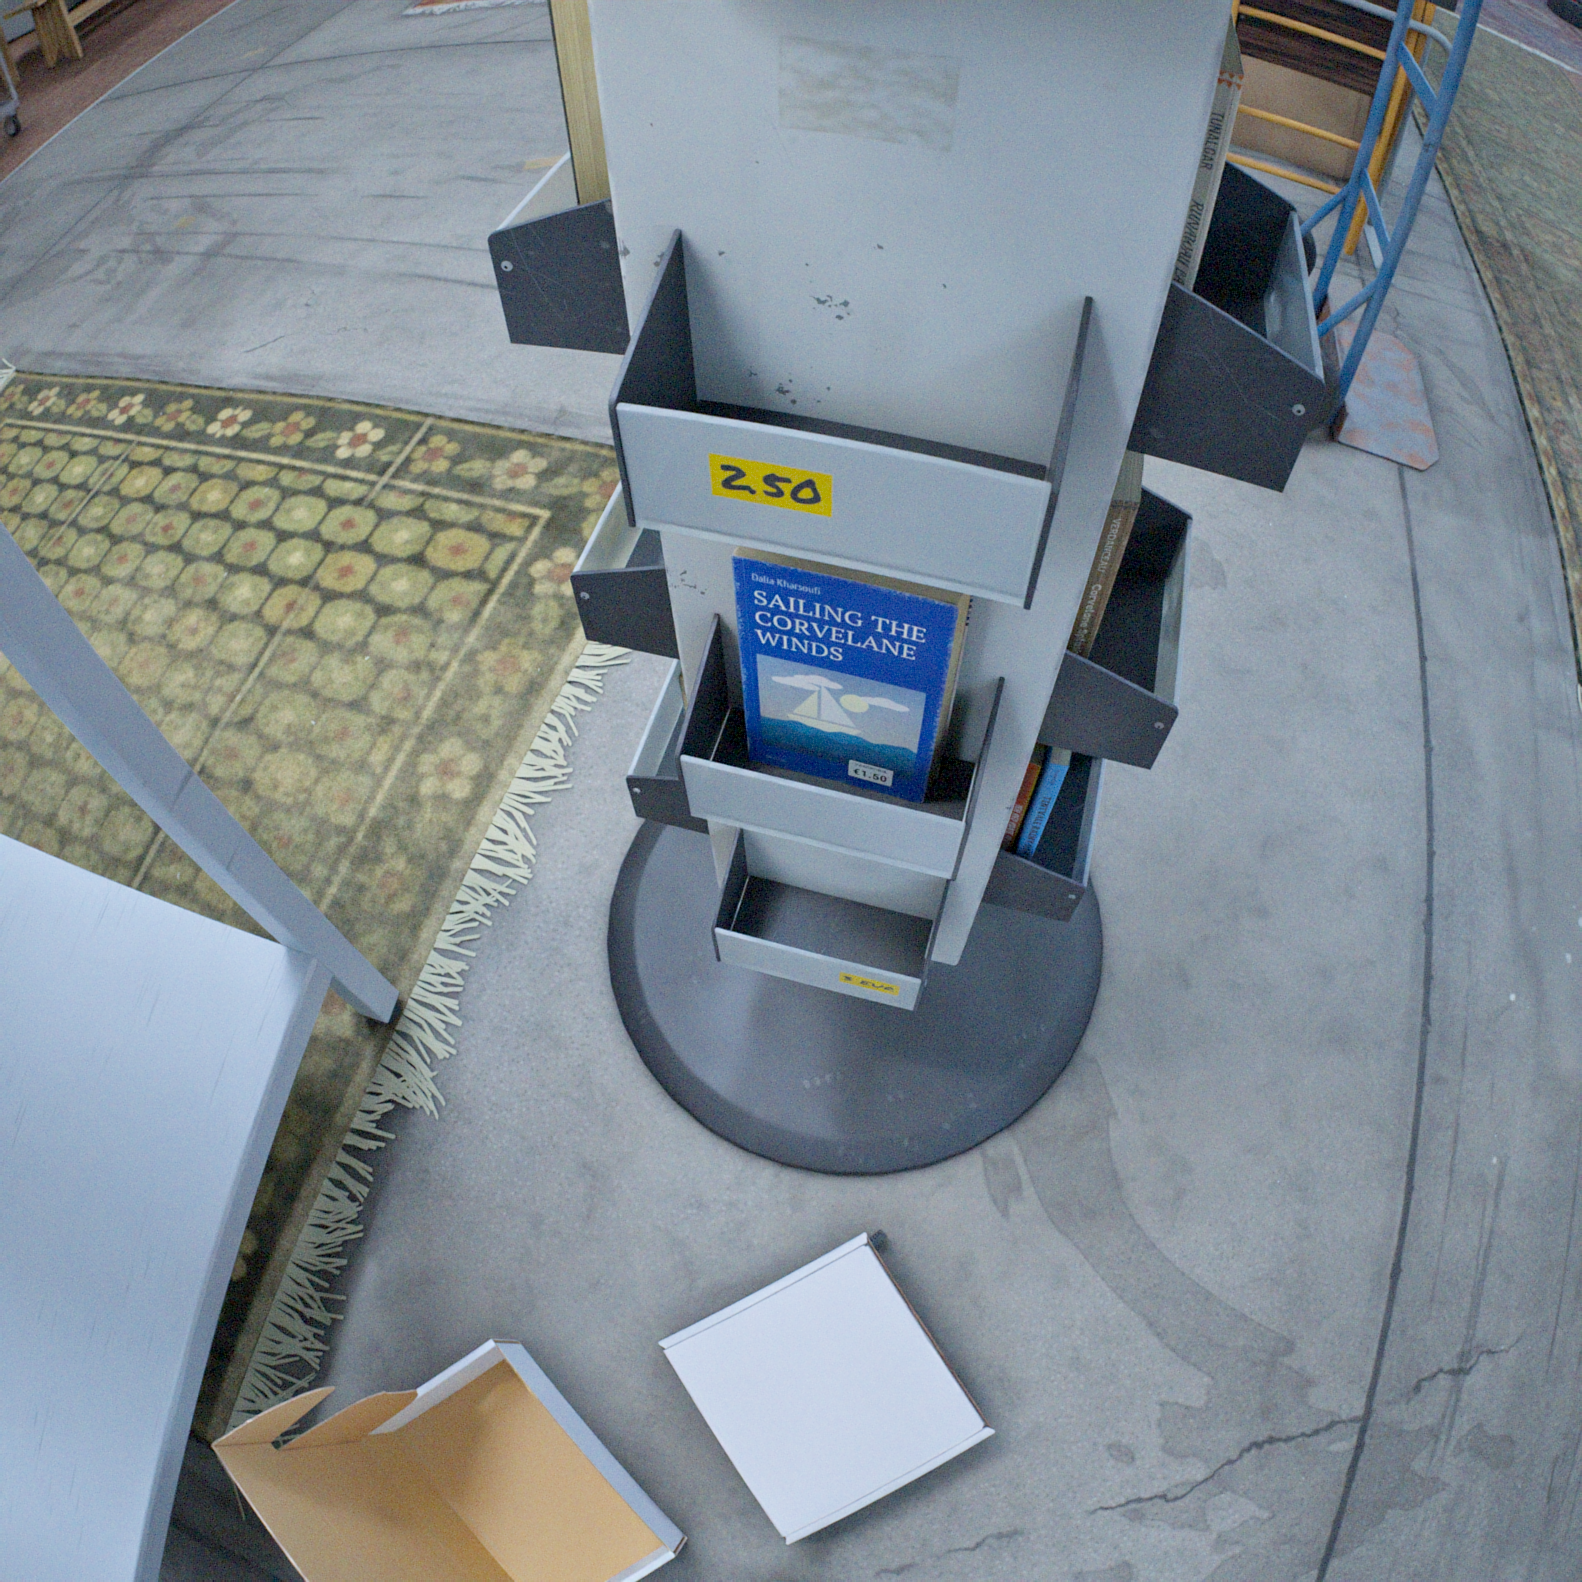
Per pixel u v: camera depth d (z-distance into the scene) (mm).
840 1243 1047
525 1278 1026
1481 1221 1008
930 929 861
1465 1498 838
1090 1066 1131
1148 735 621
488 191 1997
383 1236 1042
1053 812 909
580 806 1291
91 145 2492
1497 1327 941
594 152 400
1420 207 2072
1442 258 1951
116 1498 677
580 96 376
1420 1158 1054
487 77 2336
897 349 406
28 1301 765
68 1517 656
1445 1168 1045
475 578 1459
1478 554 1493
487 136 2140
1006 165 319
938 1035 1111
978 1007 1125
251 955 952
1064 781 923
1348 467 1575
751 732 624
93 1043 902
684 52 307
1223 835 1261
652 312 377
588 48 352
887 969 846
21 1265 783
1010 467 435
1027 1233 1046
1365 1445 894
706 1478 924
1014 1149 1090
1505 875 1222
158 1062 897
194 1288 793
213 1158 855
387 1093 1118
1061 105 292
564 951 1203
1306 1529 853
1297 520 1512
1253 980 1171
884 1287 950
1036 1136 1096
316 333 1775
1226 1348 970
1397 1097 1092
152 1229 817
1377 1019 1140
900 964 847
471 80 2334
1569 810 1266
